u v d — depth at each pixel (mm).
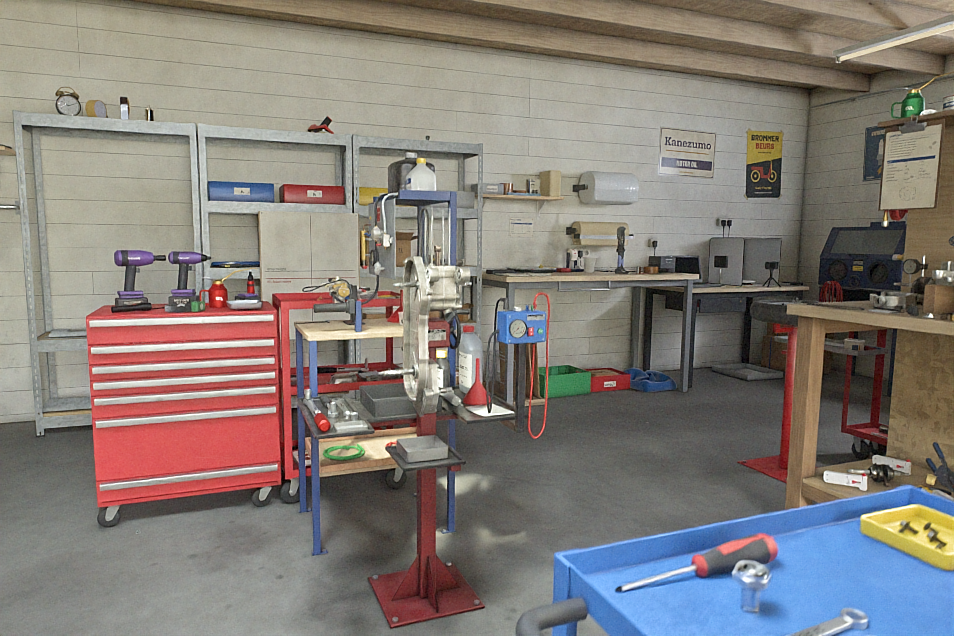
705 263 5810
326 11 3804
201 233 4229
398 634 1877
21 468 3190
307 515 2680
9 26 3738
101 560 2290
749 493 2964
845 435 3880
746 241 5826
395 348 4824
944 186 2578
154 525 2572
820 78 5274
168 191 4142
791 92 5950
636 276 4655
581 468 3269
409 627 1912
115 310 2513
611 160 5326
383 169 4637
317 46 4375
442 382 2310
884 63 4686
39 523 2580
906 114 2530
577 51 4437
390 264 2386
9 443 3573
